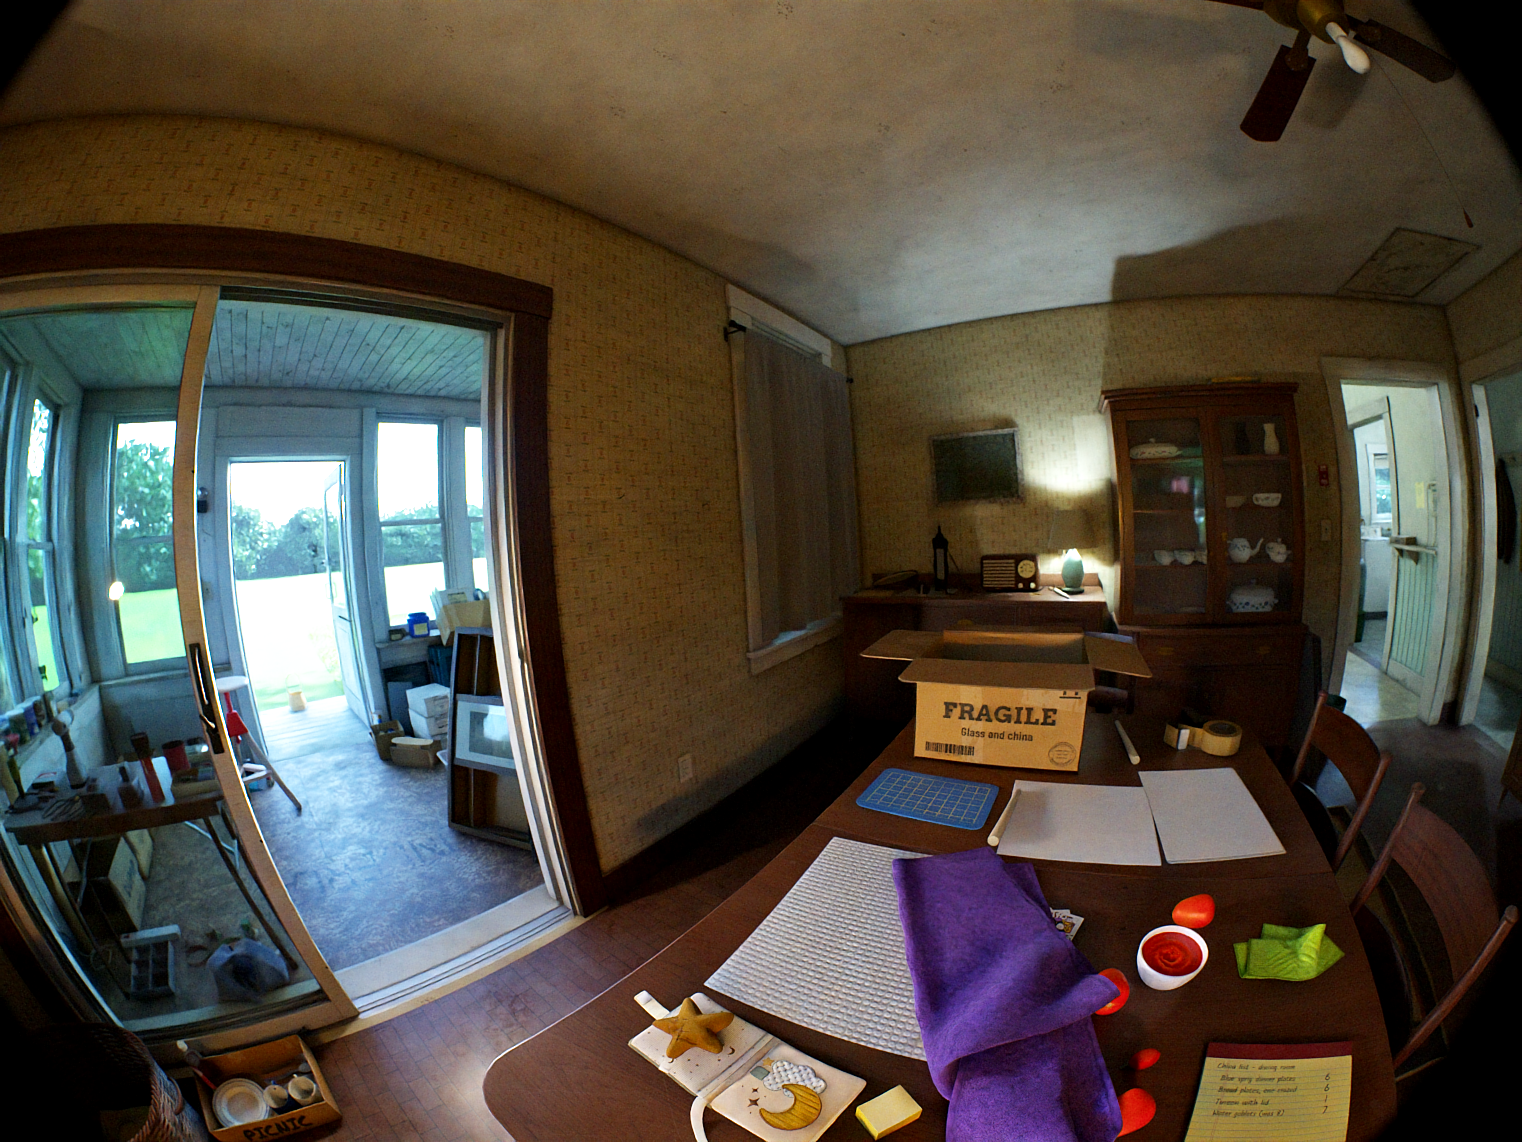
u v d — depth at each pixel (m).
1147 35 0.461
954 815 0.822
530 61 0.748
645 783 1.700
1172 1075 0.167
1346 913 0.189
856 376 3.132
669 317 1.847
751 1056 0.350
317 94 0.574
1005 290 2.177
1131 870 0.529
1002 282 2.091
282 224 0.710
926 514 2.938
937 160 1.234
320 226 0.796
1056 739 0.902
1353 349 1.140
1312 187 0.616
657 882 1.634
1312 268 1.058
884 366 3.007
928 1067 0.309
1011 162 1.173
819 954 0.525
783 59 0.844
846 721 3.010
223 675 1.982
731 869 1.713
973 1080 0.257
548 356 1.419
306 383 2.429
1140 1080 0.184
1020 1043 0.286
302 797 1.881
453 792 1.940
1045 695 0.918
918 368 2.873
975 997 0.382
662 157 1.241
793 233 1.762
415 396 3.205
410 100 0.746
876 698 2.689
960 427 2.758
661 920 1.413
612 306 1.616
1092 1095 0.185
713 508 2.048
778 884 0.693
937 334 2.770
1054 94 0.809
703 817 1.920
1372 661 1.765
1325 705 0.510
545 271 1.384
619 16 0.659
